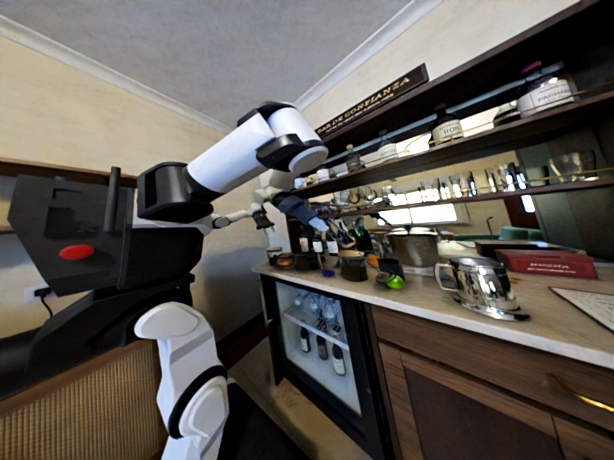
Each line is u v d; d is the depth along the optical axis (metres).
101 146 0.804
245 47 0.805
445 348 0.336
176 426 0.324
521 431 0.275
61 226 0.240
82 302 0.289
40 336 0.227
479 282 0.301
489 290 0.292
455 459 0.336
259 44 0.798
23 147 0.632
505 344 0.280
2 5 0.594
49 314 0.607
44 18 0.637
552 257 0.421
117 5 0.621
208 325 0.404
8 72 0.638
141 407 0.476
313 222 0.406
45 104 0.694
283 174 0.329
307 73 0.977
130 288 0.328
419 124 0.736
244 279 1.302
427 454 0.370
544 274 0.431
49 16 0.633
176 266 0.353
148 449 0.471
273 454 0.460
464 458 0.327
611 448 0.220
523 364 0.267
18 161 0.503
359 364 0.475
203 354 0.401
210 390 0.365
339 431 0.587
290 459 0.423
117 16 0.651
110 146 0.830
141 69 0.864
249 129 0.188
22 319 0.565
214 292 1.097
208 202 0.285
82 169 0.603
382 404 0.507
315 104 1.140
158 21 0.678
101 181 0.715
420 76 0.547
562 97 0.414
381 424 0.468
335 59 0.908
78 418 0.394
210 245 1.138
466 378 0.317
